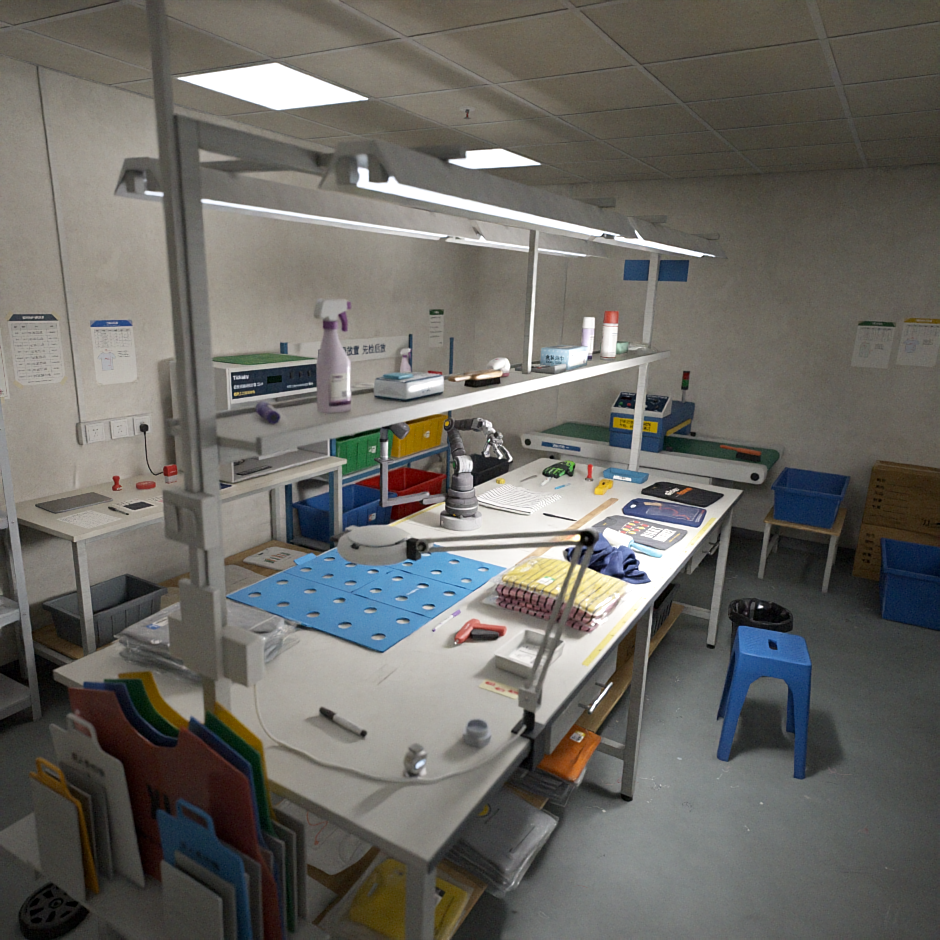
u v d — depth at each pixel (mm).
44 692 3143
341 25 2308
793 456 5107
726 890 2231
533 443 5161
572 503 3221
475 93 3045
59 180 3074
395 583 2277
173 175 1185
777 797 2646
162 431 3690
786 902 2200
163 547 3811
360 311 4877
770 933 2094
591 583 2162
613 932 2071
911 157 4189
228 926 1234
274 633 1823
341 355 1594
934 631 4017
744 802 2612
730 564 4878
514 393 2126
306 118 3638
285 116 3618
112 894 1451
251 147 1303
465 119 3522
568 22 2210
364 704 1636
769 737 2996
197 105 3475
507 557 2550
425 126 3710
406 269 5247
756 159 4348
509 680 1756
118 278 3361
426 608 2127
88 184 3179
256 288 4070
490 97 3100
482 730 1500
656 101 3088
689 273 5220
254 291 4061
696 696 3272
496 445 2698
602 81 2814
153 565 3776
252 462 3850
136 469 3598
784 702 3256
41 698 3099
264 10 2211
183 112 3517
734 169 4709
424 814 1307
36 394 3127
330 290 4591
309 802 1337
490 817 2092
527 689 1535
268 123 3798
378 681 1731
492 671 1793
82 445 3339
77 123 3103
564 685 1743
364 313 4917
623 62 2576
